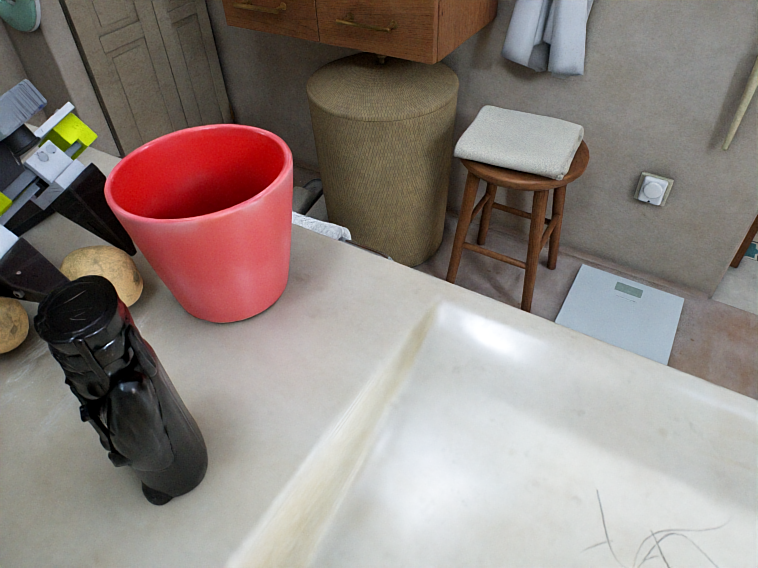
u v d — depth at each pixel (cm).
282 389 31.2
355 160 135.2
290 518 27.4
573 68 122.9
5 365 33.0
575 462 29.9
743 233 134.8
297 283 37.5
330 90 131.6
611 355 32.1
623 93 129.5
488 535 29.0
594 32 124.3
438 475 31.1
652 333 140.1
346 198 146.3
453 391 33.4
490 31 137.5
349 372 31.9
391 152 132.2
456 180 174.3
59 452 28.6
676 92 122.8
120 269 33.4
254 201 28.3
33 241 42.0
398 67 134.2
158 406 22.6
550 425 31.2
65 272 32.8
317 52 171.1
